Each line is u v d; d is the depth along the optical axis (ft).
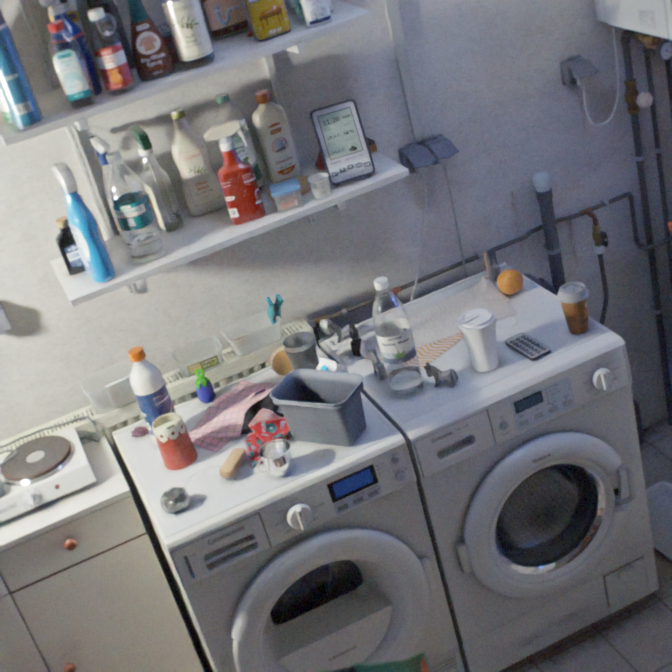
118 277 8.842
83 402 10.117
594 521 9.816
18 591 9.073
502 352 9.534
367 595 9.495
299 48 8.611
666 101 11.262
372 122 10.160
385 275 10.796
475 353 9.238
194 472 9.085
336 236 10.447
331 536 8.766
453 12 10.059
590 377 9.263
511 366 9.315
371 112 10.120
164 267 8.870
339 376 8.959
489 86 10.465
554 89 10.734
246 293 10.320
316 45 9.700
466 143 10.596
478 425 9.015
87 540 9.136
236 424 9.416
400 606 9.334
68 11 8.546
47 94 8.873
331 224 10.383
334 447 8.918
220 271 10.143
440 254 10.938
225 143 8.884
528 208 11.120
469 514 9.261
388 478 8.863
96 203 9.445
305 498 8.653
